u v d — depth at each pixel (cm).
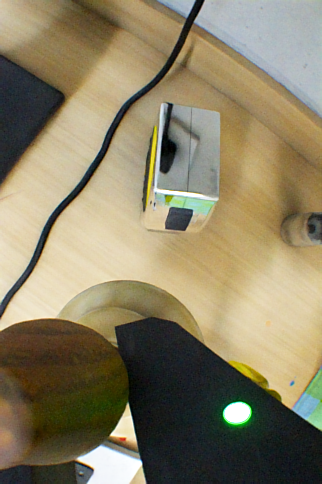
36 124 30.4
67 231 31.8
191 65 32.3
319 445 5.1
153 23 29.0
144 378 7.6
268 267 34.0
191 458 5.6
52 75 31.8
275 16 21.9
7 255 31.0
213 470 5.3
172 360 8.0
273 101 29.5
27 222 31.3
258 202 34.0
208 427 6.1
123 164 32.5
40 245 30.9
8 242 31.1
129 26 31.6
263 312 33.8
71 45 32.1
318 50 22.3
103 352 5.7
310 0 18.4
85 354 5.1
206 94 33.7
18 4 31.5
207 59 29.8
